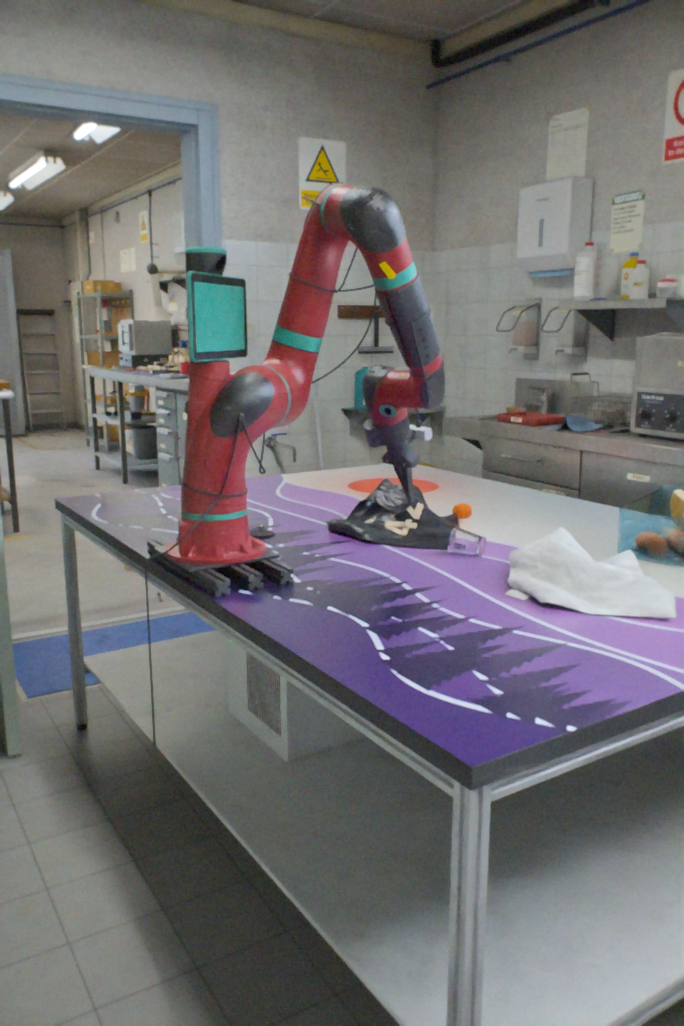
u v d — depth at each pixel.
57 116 3.239
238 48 3.468
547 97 3.414
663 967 1.352
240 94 3.507
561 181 3.230
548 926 1.445
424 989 1.307
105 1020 1.533
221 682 2.441
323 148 3.741
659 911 1.482
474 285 3.918
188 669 2.534
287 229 3.725
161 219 7.305
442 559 1.841
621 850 1.656
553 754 1.046
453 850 1.035
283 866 1.606
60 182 7.624
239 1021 1.531
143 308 7.970
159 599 3.914
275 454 3.899
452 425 3.519
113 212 8.432
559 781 1.908
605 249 3.248
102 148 6.188
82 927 1.771
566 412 3.504
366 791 1.866
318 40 3.640
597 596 1.540
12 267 9.997
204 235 3.525
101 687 2.954
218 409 1.623
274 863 1.615
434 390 1.809
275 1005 1.567
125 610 3.761
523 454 2.903
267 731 2.063
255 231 3.650
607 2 3.099
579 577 1.594
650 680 1.208
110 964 1.668
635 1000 1.286
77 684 2.601
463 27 3.688
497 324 3.584
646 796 1.847
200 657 2.626
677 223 2.966
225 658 2.618
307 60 3.631
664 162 2.981
